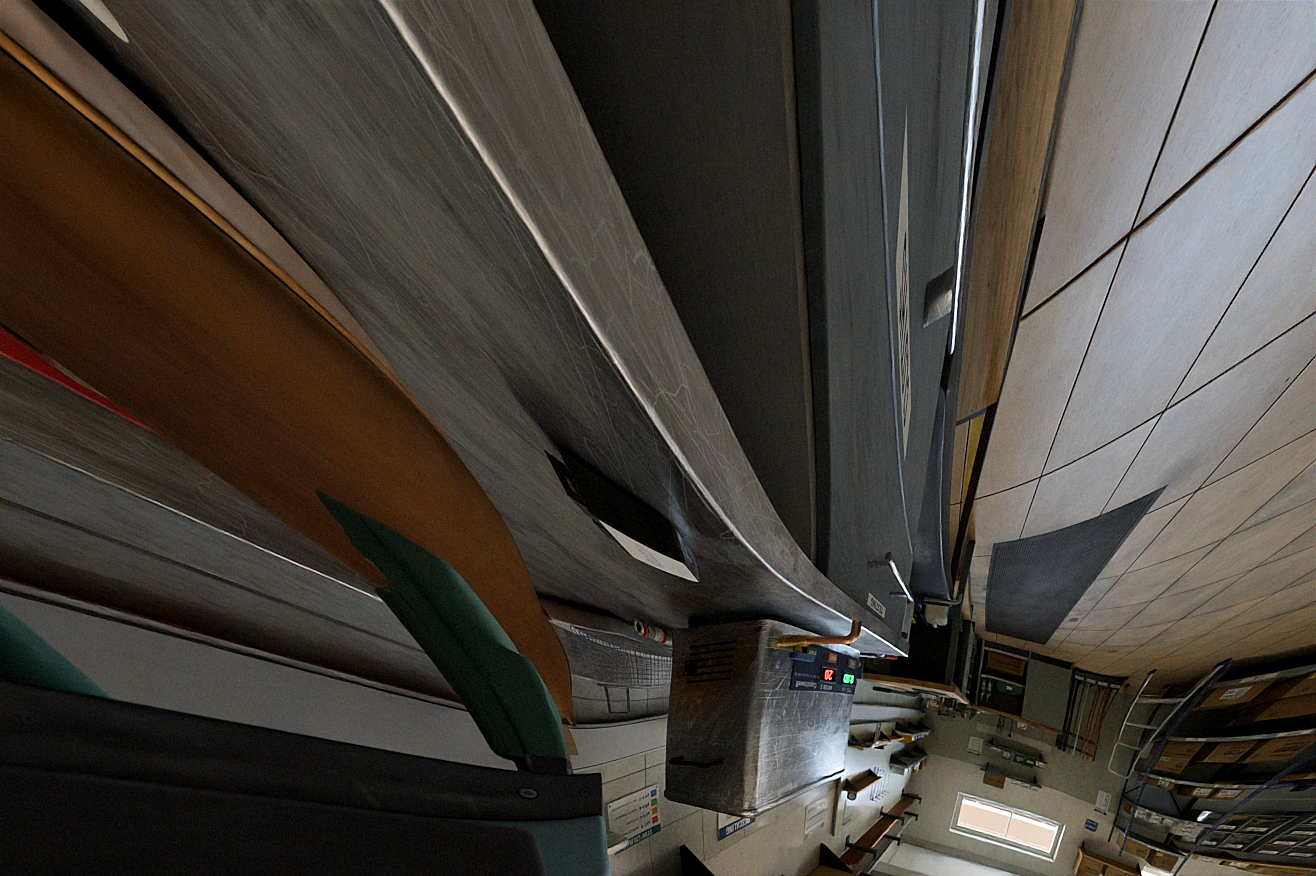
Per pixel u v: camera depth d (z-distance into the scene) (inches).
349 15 4.81
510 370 6.57
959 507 47.32
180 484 15.05
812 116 9.93
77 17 6.30
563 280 5.24
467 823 2.09
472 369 6.99
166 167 6.28
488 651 4.25
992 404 35.14
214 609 15.48
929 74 13.83
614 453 6.73
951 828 185.65
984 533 50.83
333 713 15.77
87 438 14.60
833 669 20.64
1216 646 86.82
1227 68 31.39
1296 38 31.41
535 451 7.77
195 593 15.36
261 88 5.69
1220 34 30.80
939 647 89.62
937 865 171.45
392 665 16.99
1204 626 77.00
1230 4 30.42
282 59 5.37
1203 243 35.02
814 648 17.18
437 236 5.71
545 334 5.81
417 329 6.99
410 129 5.11
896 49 12.19
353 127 5.42
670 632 16.41
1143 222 33.90
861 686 81.57
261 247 6.58
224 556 15.57
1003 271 30.91
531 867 2.02
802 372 10.52
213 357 6.67
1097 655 93.23
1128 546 53.65
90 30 6.33
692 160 10.55
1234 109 32.18
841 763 27.66
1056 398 39.11
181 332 6.59
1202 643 84.37
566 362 5.93
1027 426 40.41
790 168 9.94
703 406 6.52
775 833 65.28
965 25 15.46
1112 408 40.28
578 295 5.31
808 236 10.24
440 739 17.06
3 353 13.77
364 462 7.11
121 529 14.99
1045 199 32.86
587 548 10.23
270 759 3.23
